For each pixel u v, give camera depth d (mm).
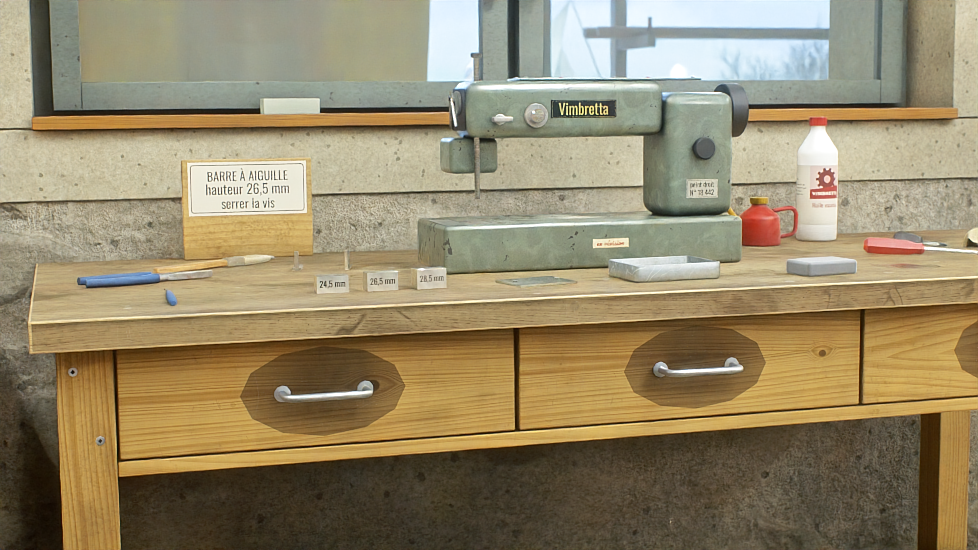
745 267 2270
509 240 2222
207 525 2598
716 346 2058
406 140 2624
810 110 2835
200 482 2586
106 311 1837
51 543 2523
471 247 2206
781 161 2845
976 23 2941
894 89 3059
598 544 2823
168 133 2503
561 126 2270
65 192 2464
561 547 2801
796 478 2934
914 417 2999
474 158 2254
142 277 2110
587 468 2799
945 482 2884
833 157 2665
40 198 2453
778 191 2855
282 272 2254
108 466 1827
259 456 1885
